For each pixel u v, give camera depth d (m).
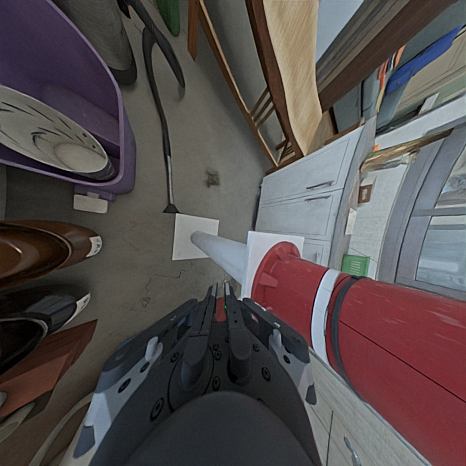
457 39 2.298
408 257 0.678
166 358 0.061
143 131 0.665
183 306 0.099
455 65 2.511
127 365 0.062
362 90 1.929
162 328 0.077
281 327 0.080
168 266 0.808
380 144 0.805
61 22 0.406
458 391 0.091
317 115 1.018
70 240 0.455
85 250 0.486
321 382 0.928
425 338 0.100
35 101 0.389
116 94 0.478
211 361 0.059
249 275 0.180
